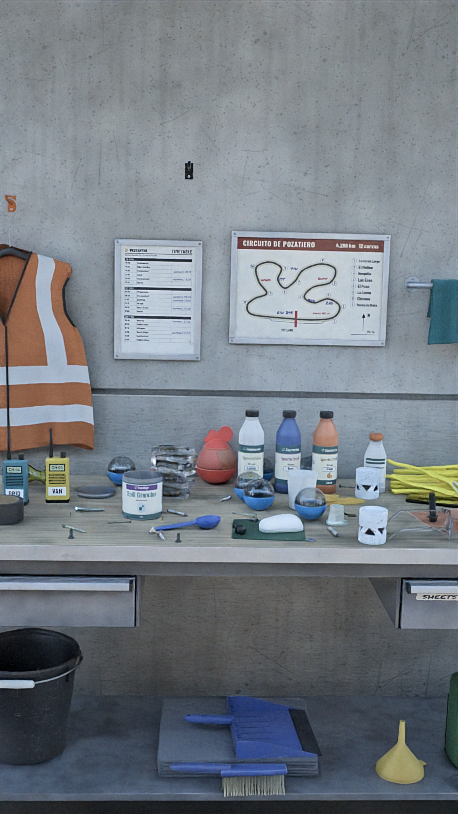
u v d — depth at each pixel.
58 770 2.474
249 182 2.709
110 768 2.490
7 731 2.467
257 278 2.746
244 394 2.808
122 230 2.715
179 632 2.909
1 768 2.477
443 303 2.704
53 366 2.697
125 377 2.781
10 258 2.682
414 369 2.813
